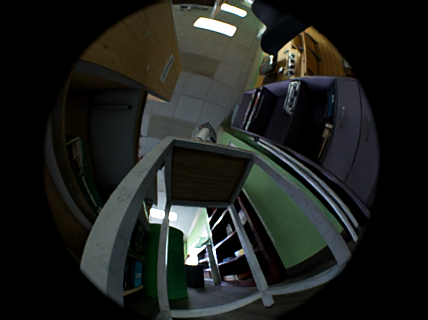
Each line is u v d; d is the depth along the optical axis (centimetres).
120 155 36.2
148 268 37.6
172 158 43.3
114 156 35.4
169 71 42.2
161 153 22.3
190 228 439.1
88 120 19.8
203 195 59.0
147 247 58.0
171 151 39.3
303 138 64.4
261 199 82.0
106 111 23.9
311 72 27.6
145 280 24.6
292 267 21.9
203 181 53.8
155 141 218.4
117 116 27.5
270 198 72.1
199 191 56.8
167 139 34.0
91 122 21.9
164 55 25.0
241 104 150.8
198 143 39.9
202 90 183.1
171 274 41.9
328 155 27.2
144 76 23.3
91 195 11.7
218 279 82.2
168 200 52.2
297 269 17.3
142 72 20.5
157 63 25.2
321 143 33.8
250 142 163.6
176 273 45.7
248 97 138.9
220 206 62.3
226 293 31.1
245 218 91.8
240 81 181.0
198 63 146.0
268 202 72.9
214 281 77.6
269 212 68.0
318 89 30.8
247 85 184.4
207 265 156.2
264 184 83.6
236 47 124.7
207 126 84.0
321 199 33.4
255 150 107.1
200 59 140.6
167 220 41.2
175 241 79.6
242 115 153.2
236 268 90.8
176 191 54.1
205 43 113.4
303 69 43.6
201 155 46.4
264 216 71.5
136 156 37.4
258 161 42.3
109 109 24.2
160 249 26.3
